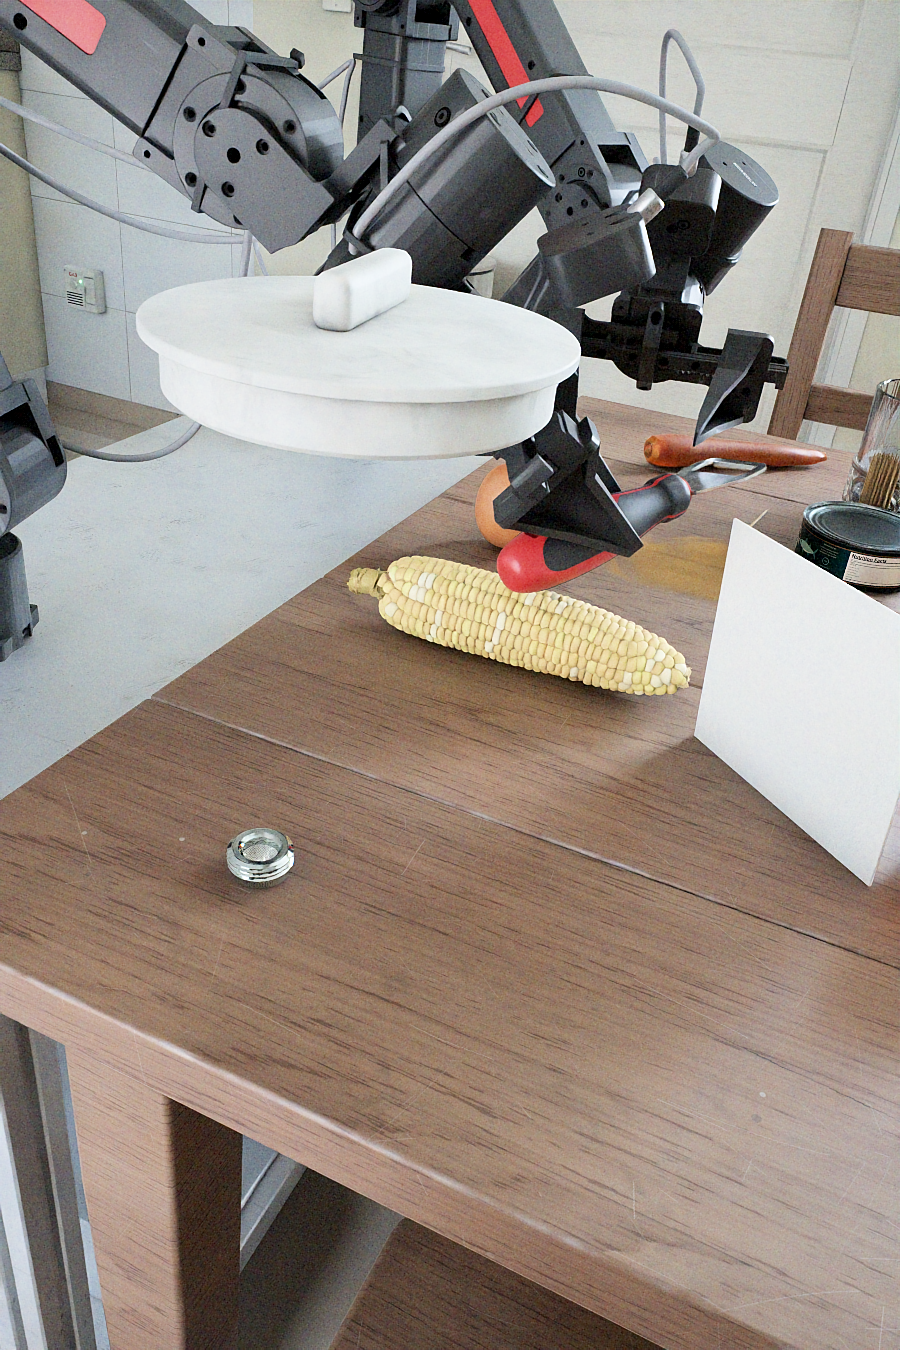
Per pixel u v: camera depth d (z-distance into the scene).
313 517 0.840
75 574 0.721
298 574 0.751
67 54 0.453
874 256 1.162
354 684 0.568
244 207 0.460
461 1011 0.385
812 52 2.114
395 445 0.283
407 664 0.591
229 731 0.521
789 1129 0.355
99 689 0.604
